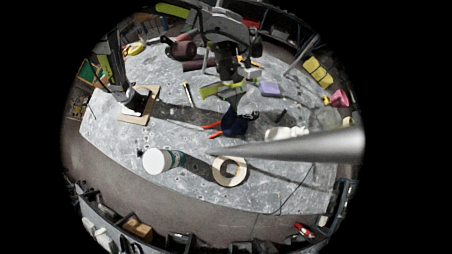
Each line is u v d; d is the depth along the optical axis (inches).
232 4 36.97
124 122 15.61
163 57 17.39
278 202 14.08
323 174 14.49
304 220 41.13
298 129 8.29
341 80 57.30
